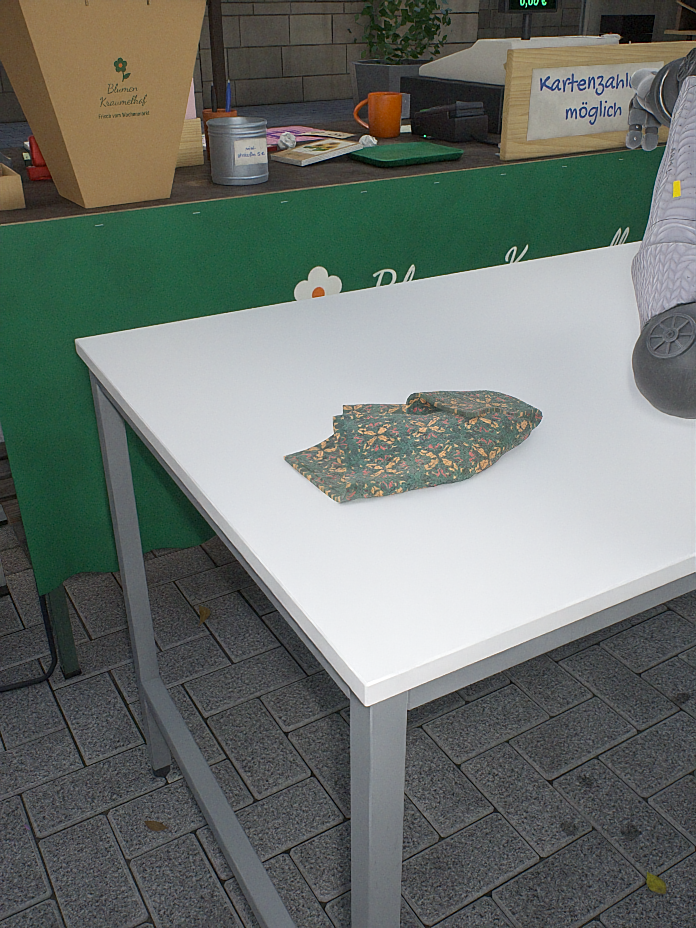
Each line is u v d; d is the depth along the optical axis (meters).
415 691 0.615
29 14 1.179
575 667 1.733
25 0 1.168
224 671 1.729
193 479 0.817
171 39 1.301
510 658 0.654
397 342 1.134
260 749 1.549
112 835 1.395
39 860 1.355
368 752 0.621
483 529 0.737
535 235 1.823
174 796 1.460
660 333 0.688
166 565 2.053
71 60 1.240
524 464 0.838
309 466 0.829
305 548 0.713
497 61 2.048
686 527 0.738
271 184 1.535
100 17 1.231
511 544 0.716
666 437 0.887
